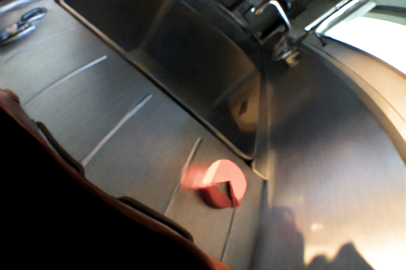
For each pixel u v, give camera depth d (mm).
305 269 110
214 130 245
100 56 171
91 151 122
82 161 112
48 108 106
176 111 216
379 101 178
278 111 393
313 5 1054
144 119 178
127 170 139
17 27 77
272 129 365
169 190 157
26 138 69
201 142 219
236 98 633
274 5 320
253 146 310
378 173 106
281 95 434
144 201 135
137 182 140
